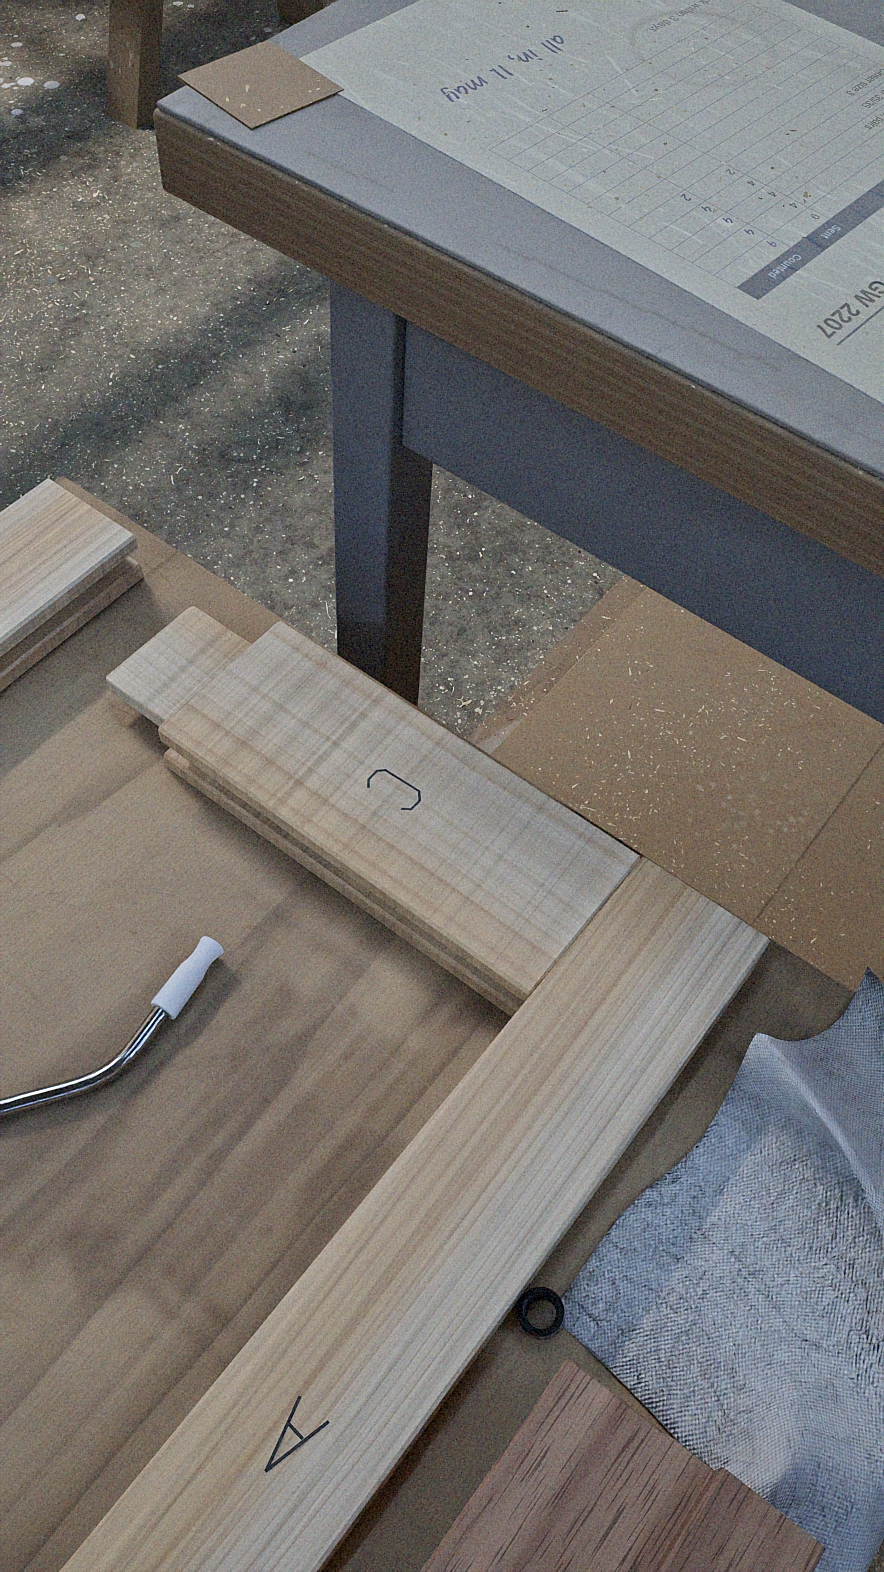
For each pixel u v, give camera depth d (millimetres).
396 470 683
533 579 1540
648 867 574
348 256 518
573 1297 503
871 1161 518
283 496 1595
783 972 585
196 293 1800
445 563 1547
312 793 587
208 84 538
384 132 526
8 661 645
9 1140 527
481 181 510
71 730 638
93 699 649
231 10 2227
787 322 470
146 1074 545
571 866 573
